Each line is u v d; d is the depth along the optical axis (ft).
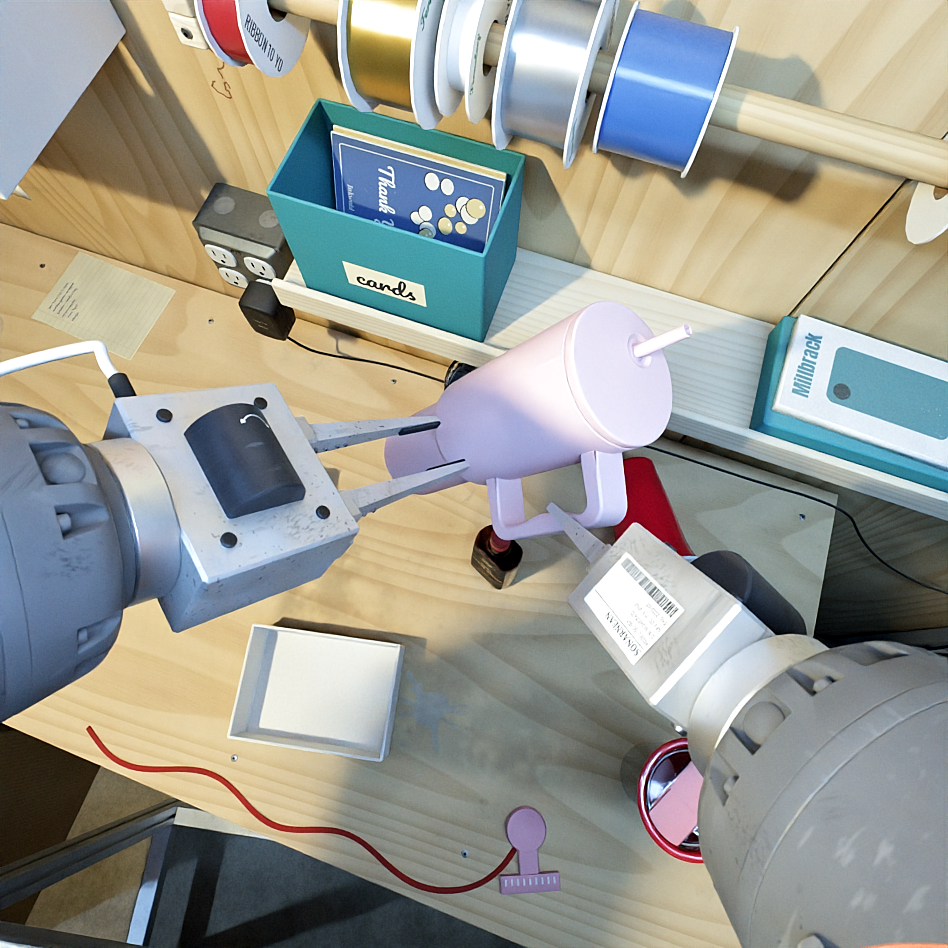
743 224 1.551
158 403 0.822
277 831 2.270
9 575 0.550
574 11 0.947
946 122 1.167
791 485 2.666
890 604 3.741
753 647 0.676
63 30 1.487
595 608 0.828
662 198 1.566
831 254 1.540
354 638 2.306
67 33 1.499
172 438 0.804
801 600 2.518
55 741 2.365
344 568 2.565
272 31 1.138
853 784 0.456
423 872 2.229
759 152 1.357
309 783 2.319
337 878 4.786
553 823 2.276
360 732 2.355
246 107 1.780
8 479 0.570
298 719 2.370
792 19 1.100
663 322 1.837
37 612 0.571
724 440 1.734
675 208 1.580
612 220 1.694
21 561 0.558
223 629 2.491
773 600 0.778
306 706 2.384
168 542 0.725
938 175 0.975
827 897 0.430
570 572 2.556
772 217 1.501
